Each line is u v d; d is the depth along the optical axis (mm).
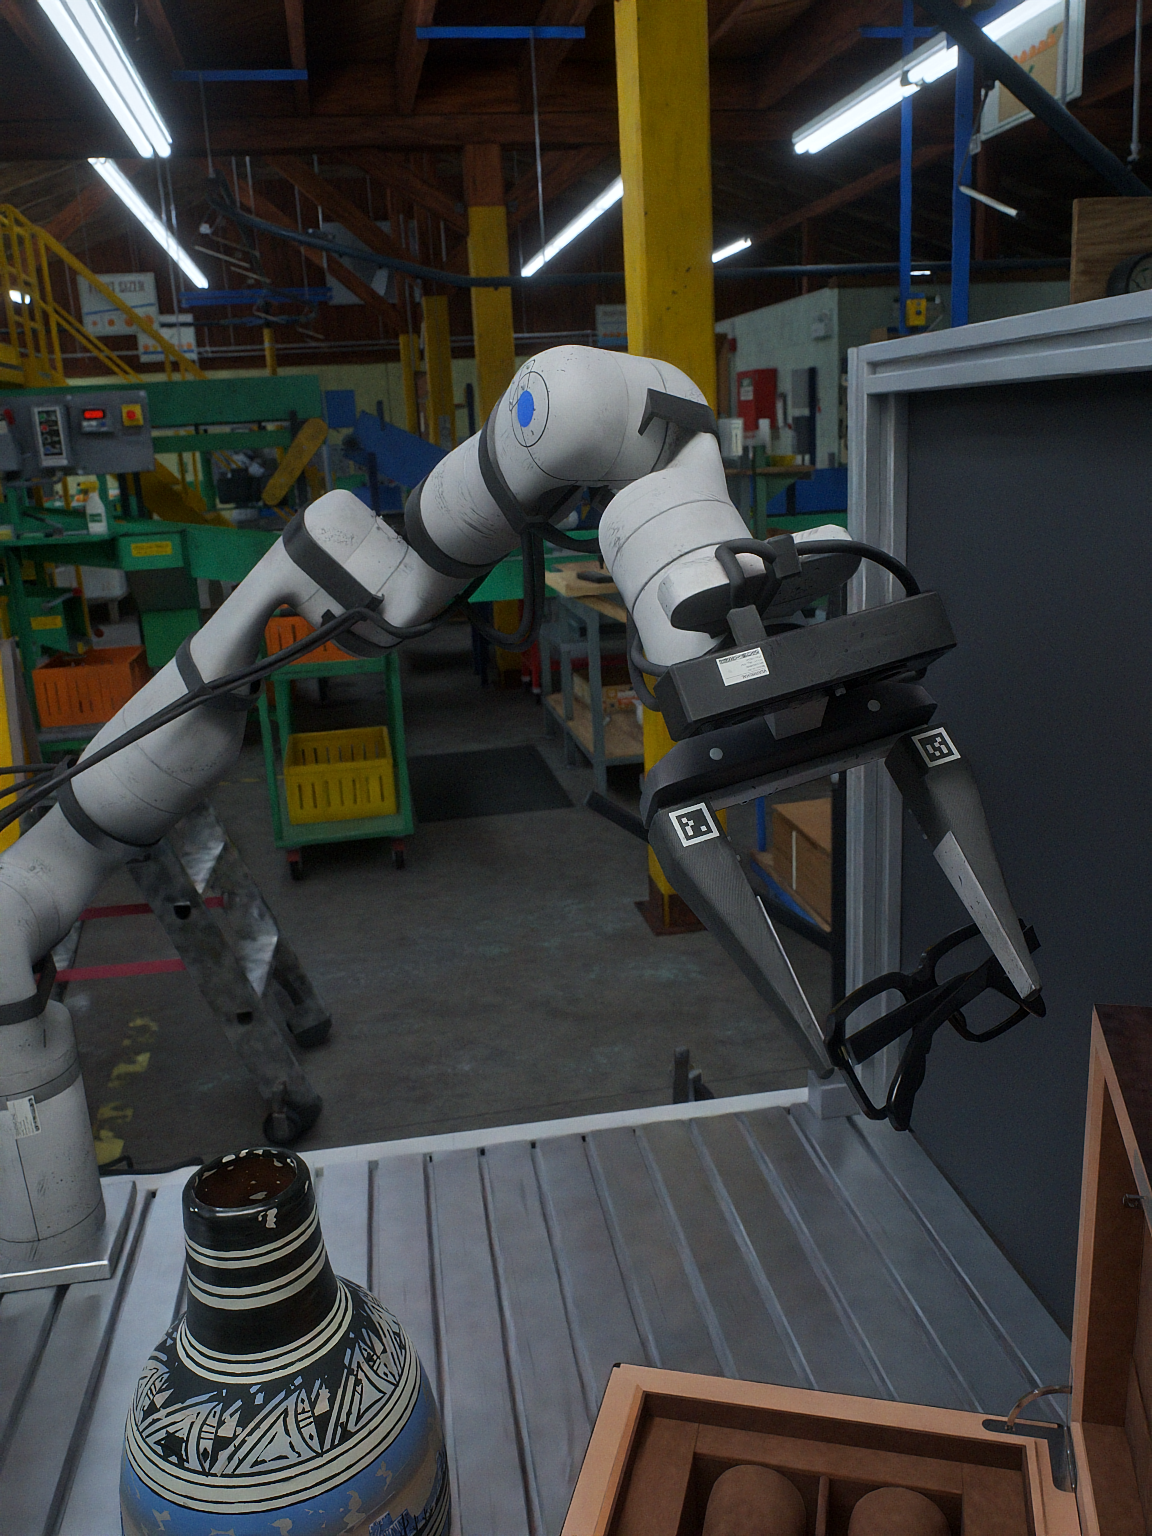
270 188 16260
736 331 12876
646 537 589
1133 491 750
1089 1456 679
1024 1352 904
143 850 987
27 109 5926
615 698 5340
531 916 3698
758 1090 2667
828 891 3032
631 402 626
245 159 14840
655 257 3091
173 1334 667
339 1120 2640
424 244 9784
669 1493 720
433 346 9983
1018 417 876
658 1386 778
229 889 2852
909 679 590
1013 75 2344
